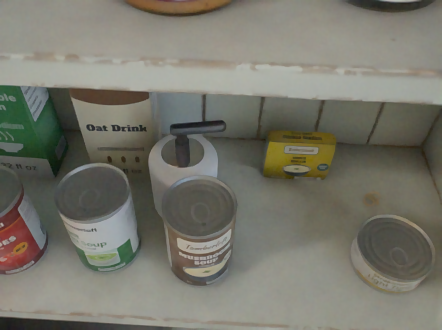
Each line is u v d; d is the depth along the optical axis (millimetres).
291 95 214
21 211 435
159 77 210
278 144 532
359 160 608
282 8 238
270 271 491
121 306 461
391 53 210
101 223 412
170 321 453
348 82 206
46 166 560
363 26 226
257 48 212
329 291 476
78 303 463
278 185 575
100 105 481
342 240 520
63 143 596
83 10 234
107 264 470
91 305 462
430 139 602
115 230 431
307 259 502
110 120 498
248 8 238
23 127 507
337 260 501
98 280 481
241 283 481
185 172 459
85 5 237
